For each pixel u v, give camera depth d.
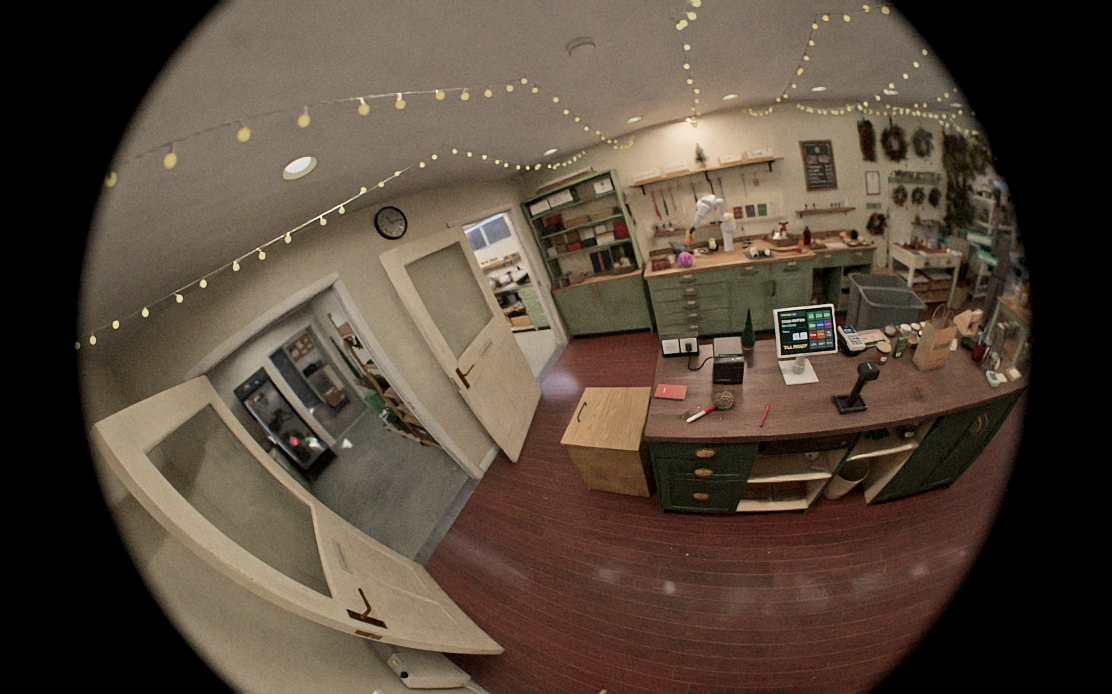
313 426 3.355
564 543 1.447
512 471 2.161
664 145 2.277
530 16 0.393
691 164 2.281
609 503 1.610
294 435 2.982
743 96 1.335
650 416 1.065
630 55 0.717
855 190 1.461
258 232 0.715
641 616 0.884
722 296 2.345
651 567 1.121
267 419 2.616
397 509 2.068
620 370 2.868
